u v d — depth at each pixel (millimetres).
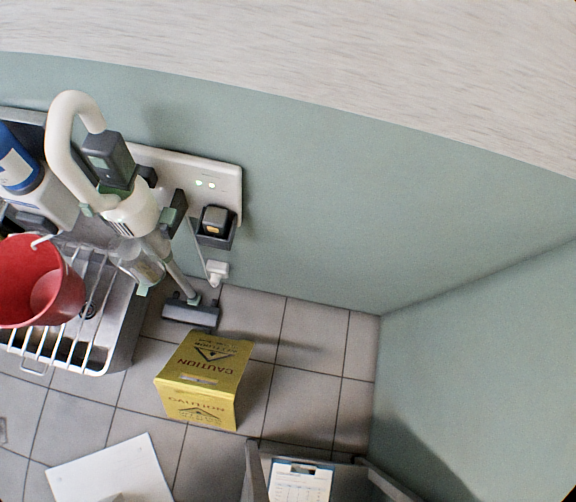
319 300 1443
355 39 322
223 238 715
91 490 1109
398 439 1077
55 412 1202
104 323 1263
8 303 915
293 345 1416
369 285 1098
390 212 632
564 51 271
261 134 490
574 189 453
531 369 618
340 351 1430
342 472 1085
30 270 1001
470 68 322
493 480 622
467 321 876
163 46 369
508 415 644
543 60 289
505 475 595
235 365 1028
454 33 292
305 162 535
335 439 1300
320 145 489
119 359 1098
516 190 490
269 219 762
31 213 650
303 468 1064
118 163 452
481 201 538
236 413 1294
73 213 718
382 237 740
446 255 765
